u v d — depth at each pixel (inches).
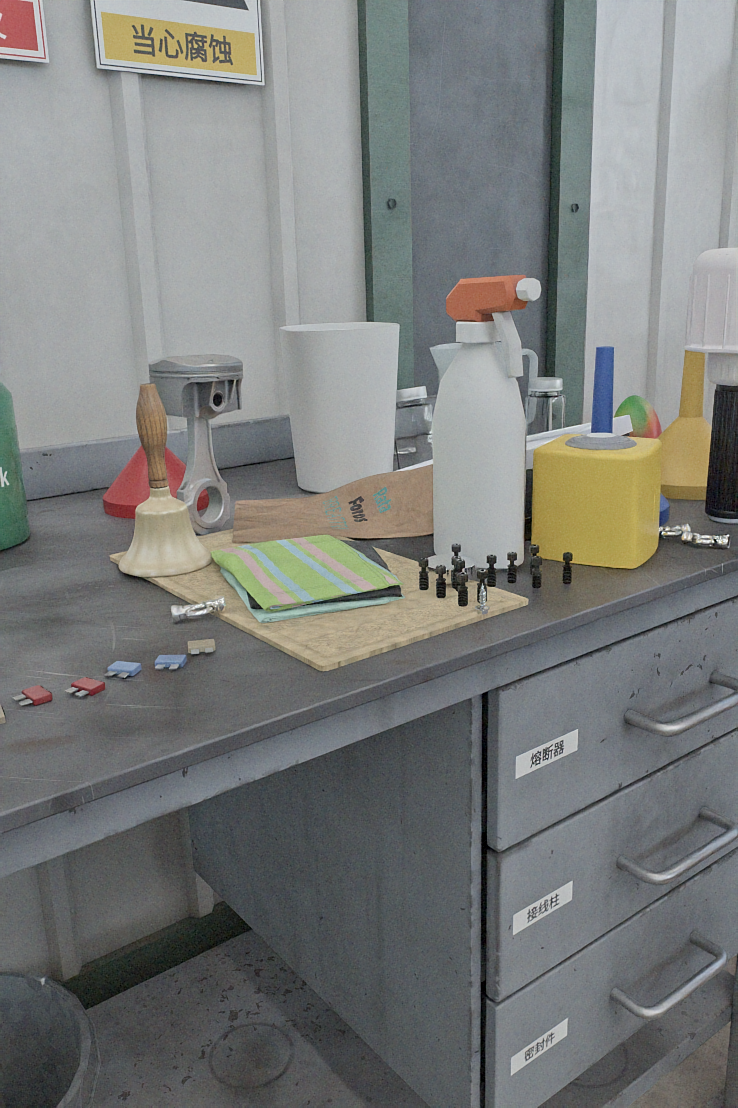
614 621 31.78
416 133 59.19
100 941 57.35
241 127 52.06
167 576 32.01
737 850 40.79
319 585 29.04
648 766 35.05
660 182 73.78
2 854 20.21
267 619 27.48
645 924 37.28
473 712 29.60
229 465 50.36
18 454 36.77
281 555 32.14
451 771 30.96
